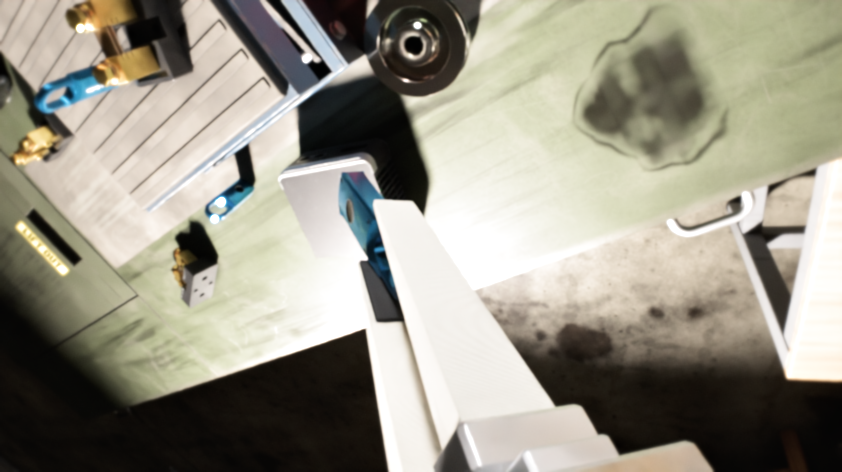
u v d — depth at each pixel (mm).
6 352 2501
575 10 384
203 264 664
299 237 609
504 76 430
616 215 467
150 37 343
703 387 1233
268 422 1994
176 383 911
